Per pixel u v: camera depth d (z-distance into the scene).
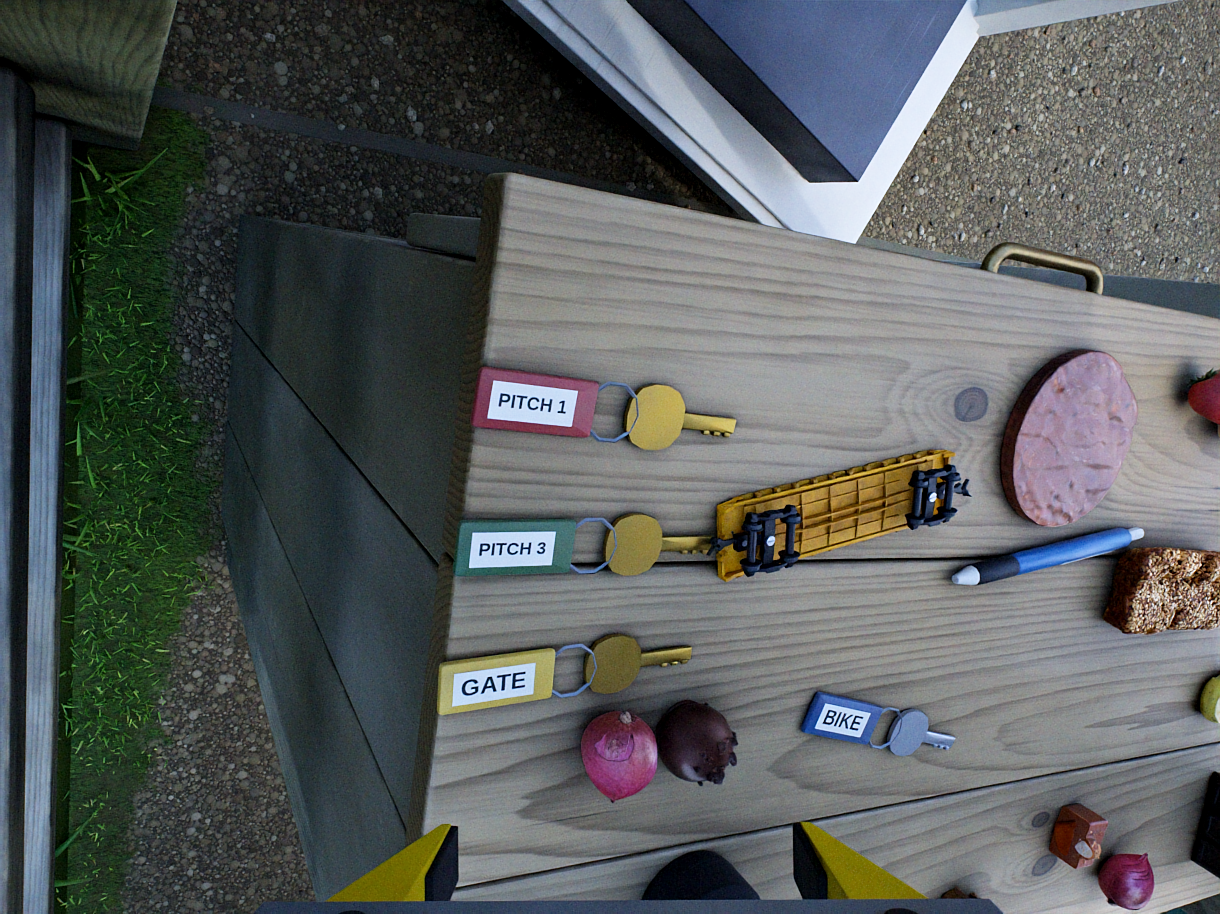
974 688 0.480
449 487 0.333
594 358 0.326
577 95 1.237
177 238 1.066
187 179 1.055
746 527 0.362
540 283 0.309
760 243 0.345
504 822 0.364
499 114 1.197
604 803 0.385
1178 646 0.563
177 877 1.279
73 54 0.321
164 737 1.218
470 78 1.168
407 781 0.408
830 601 0.414
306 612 0.634
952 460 0.425
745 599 0.390
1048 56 1.602
